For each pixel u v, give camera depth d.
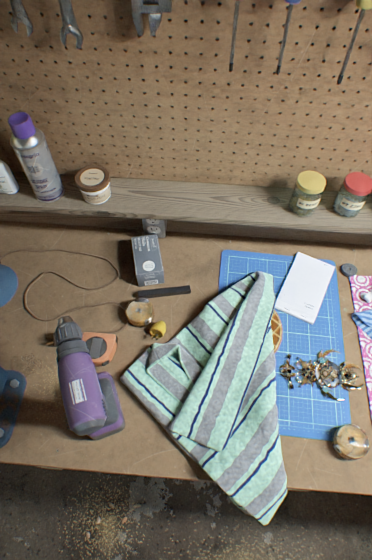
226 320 0.859
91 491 1.501
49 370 0.845
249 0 0.554
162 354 0.826
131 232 1.048
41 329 0.896
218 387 0.788
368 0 0.510
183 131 0.761
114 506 1.473
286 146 0.772
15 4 0.561
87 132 0.781
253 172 0.843
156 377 0.822
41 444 0.765
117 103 0.718
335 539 1.424
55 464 0.746
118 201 0.850
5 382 0.814
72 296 0.943
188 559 1.389
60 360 0.614
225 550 1.404
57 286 0.957
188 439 0.753
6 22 0.606
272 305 0.866
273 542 1.418
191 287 0.959
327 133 0.738
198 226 1.021
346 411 0.801
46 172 0.783
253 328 0.835
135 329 0.898
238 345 0.812
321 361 0.850
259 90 0.673
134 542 1.415
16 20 0.579
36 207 0.842
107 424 0.720
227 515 1.462
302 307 0.915
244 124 0.736
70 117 0.752
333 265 0.994
